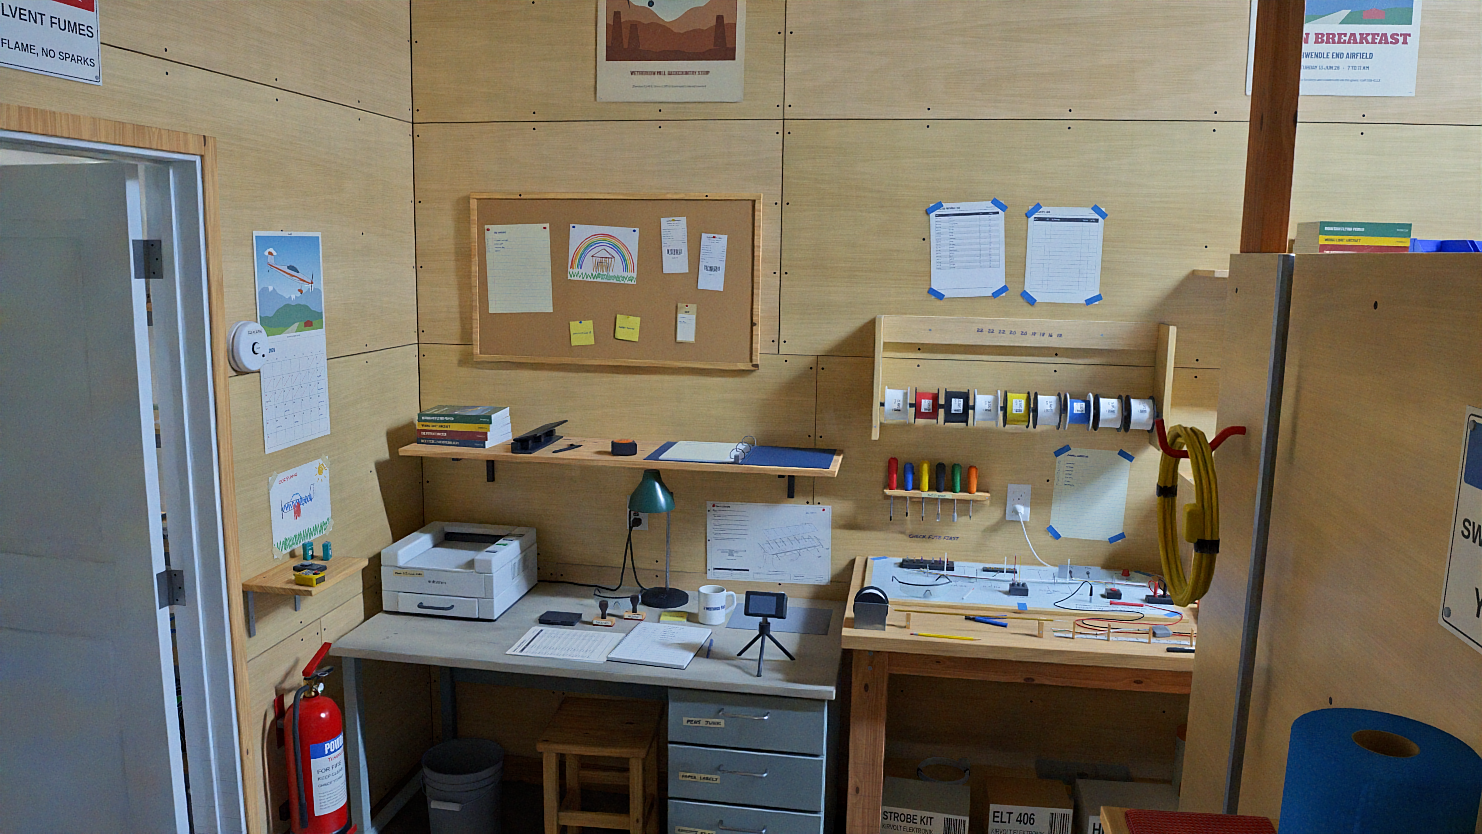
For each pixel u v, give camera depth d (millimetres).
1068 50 2942
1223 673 1378
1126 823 1127
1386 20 2788
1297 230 2879
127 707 2510
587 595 3305
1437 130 2810
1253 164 1376
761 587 3336
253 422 2548
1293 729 744
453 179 3302
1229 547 1380
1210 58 2882
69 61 1914
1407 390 895
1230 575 1370
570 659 2778
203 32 2291
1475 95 2780
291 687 2751
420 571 3051
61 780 2582
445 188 3310
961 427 3154
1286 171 1320
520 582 3231
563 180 3243
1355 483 995
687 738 2706
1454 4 2754
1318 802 703
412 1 3236
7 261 2379
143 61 2112
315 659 2687
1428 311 862
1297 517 1142
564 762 3548
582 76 3184
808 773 2665
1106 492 3111
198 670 2484
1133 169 2961
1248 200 1394
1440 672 815
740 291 3191
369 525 3137
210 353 2374
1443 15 2763
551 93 3208
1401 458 902
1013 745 3277
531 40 3193
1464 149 2806
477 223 3296
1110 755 3231
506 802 3457
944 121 3028
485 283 3322
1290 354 1185
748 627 3037
